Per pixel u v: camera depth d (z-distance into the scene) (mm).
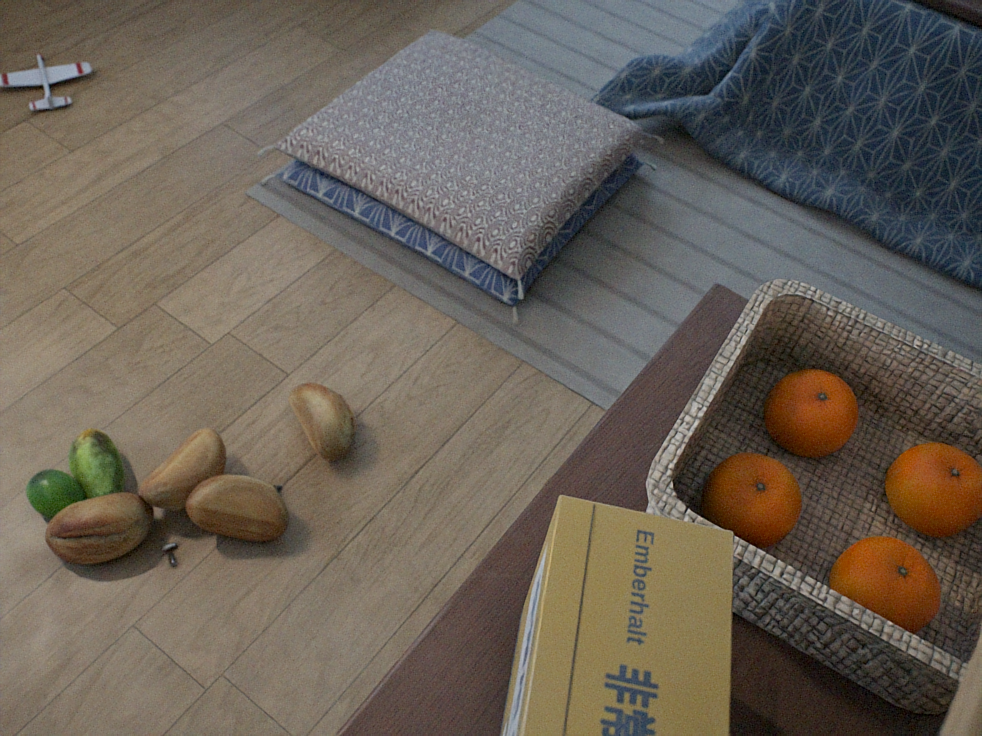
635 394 666
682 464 587
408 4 2368
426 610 1361
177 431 1509
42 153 1888
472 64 1978
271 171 1923
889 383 649
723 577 416
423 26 2312
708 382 583
